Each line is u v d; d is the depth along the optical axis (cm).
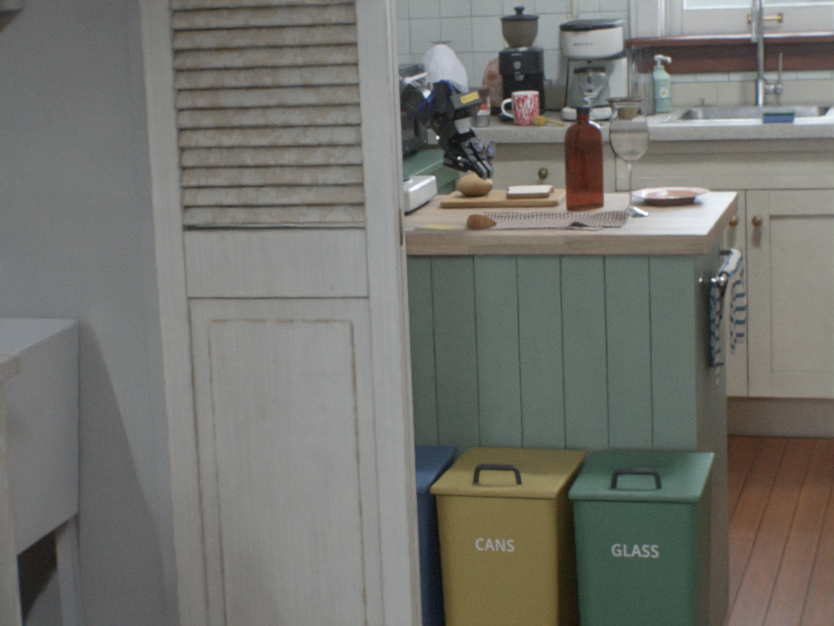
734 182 598.4
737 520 534.4
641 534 381.2
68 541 375.9
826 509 540.3
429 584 399.1
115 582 385.3
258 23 342.4
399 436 349.1
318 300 349.2
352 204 345.8
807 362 602.7
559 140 607.8
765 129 590.1
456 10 670.4
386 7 336.3
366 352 348.8
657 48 653.0
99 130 369.4
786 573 490.6
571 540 401.8
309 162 344.5
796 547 509.8
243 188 349.9
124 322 374.9
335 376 350.3
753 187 597.1
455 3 670.0
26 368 351.0
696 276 409.5
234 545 360.7
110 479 381.6
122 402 378.0
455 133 422.6
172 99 348.2
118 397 378.1
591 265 411.9
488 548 390.4
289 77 343.3
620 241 406.2
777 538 517.8
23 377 350.0
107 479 381.8
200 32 346.7
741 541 516.8
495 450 415.2
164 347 356.9
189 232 352.0
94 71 367.6
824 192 591.6
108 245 373.0
